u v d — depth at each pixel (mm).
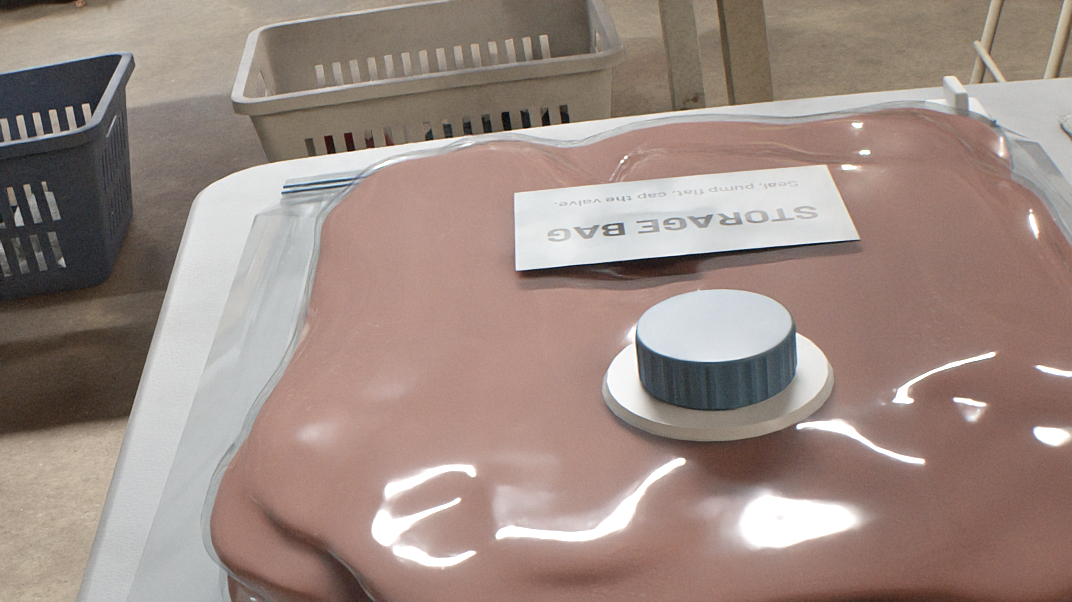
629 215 635
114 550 626
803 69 3011
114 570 614
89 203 2681
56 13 4465
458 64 3391
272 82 2849
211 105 3472
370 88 2491
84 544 2097
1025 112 801
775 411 490
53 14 4463
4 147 2606
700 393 496
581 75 2452
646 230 620
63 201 2676
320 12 3932
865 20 3204
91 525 2132
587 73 2448
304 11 3968
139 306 2670
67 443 2331
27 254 2745
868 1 3310
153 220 2975
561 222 641
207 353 749
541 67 2434
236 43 3839
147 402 721
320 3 4004
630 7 3530
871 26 3166
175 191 3077
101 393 2439
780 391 498
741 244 594
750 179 642
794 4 3367
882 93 858
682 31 2717
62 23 4352
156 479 664
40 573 2061
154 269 2784
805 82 2950
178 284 820
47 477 2262
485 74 2453
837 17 3248
